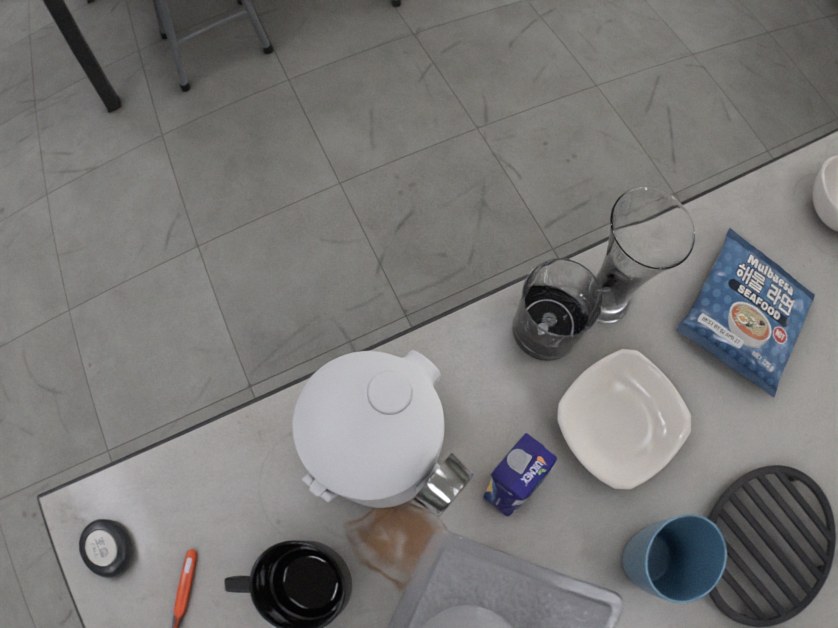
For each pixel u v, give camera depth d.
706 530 0.551
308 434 0.491
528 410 0.689
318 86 1.774
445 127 1.721
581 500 0.654
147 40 1.865
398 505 0.654
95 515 0.642
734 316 0.690
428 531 0.644
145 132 1.729
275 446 0.675
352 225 1.616
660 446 0.656
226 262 1.582
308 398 0.502
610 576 0.624
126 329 1.519
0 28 1.945
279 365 1.490
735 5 1.945
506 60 1.810
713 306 0.696
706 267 0.748
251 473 0.664
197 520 0.644
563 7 1.898
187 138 1.717
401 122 1.727
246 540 0.638
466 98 1.757
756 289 0.701
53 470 1.388
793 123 1.759
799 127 1.754
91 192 1.661
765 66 1.841
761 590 0.593
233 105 1.755
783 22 1.930
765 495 0.649
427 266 1.577
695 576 0.561
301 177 1.666
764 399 0.689
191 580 0.616
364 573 0.628
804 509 0.625
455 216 1.625
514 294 0.736
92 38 1.884
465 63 1.804
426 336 0.718
